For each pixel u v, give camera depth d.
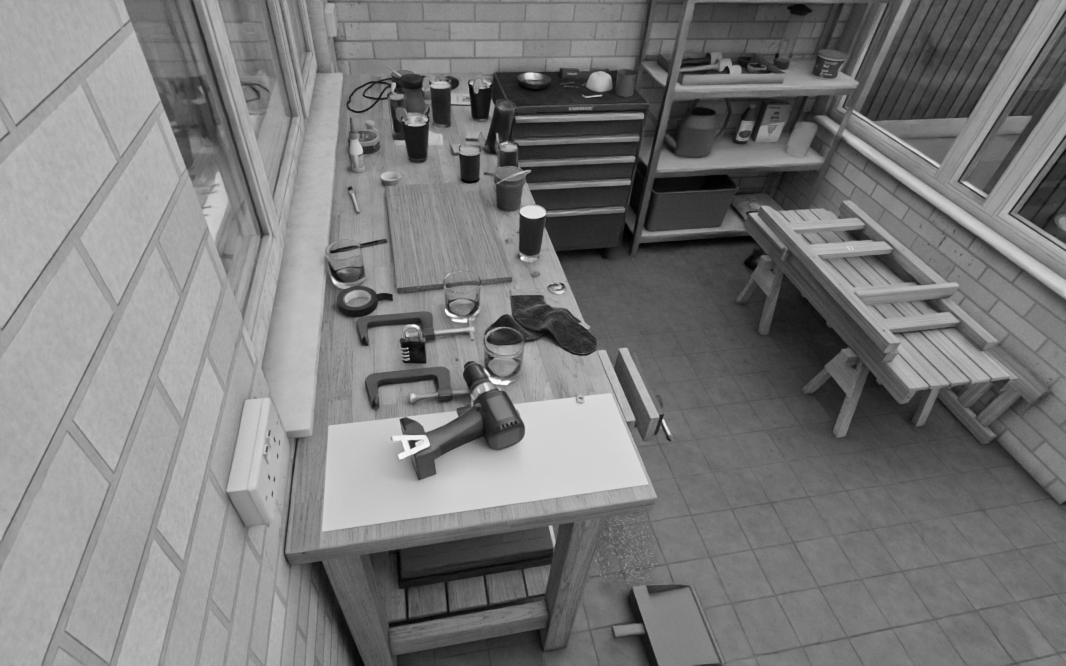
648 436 1.154
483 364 1.198
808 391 2.358
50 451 0.365
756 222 2.561
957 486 2.073
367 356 1.200
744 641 1.647
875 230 2.352
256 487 0.673
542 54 2.642
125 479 0.451
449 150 1.935
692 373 2.437
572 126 2.465
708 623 1.678
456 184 1.726
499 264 1.433
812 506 1.985
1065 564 1.868
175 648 0.506
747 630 1.670
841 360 2.081
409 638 1.399
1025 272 2.074
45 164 0.388
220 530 0.638
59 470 0.372
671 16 2.633
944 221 2.369
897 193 2.583
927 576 1.816
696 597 1.732
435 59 2.571
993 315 2.204
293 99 1.731
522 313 1.308
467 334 1.264
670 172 2.763
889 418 2.300
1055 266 2.011
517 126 2.419
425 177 1.787
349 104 2.187
